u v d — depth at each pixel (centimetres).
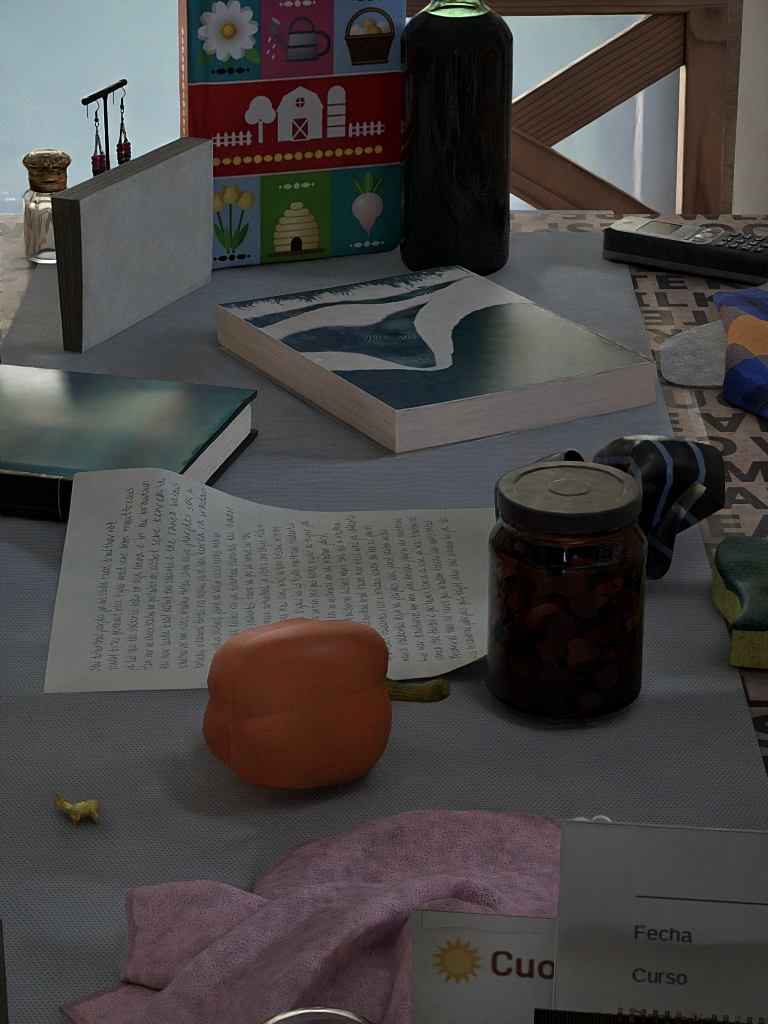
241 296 179.0
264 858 107.3
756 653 123.5
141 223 170.8
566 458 131.9
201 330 172.0
